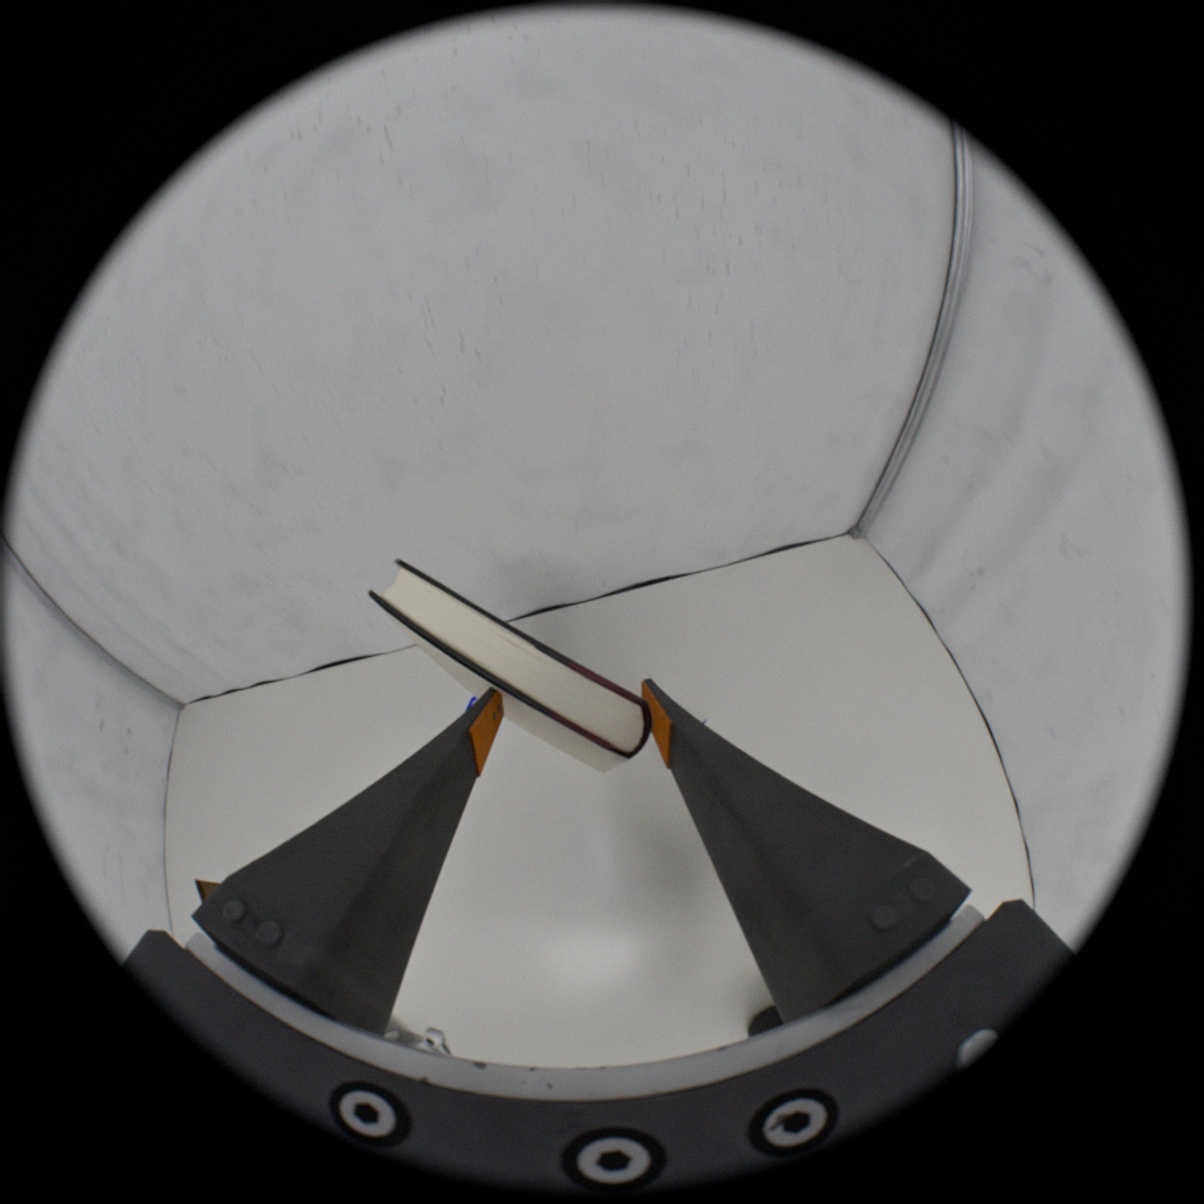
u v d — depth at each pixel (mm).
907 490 435
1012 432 189
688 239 182
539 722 160
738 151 98
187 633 337
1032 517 196
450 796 74
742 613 509
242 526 268
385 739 436
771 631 484
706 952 240
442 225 138
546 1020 193
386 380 225
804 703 410
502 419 296
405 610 148
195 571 269
